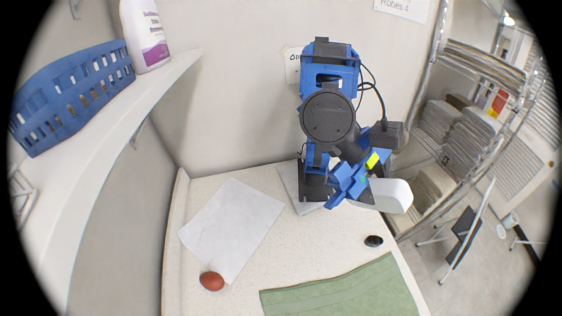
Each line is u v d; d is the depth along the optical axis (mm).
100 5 182
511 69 224
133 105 112
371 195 276
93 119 106
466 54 378
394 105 709
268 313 335
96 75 106
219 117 559
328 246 474
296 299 362
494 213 1122
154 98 148
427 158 1156
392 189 255
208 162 679
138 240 311
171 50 370
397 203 249
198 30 359
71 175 52
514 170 879
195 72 436
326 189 604
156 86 152
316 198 578
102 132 83
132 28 160
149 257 328
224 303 353
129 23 154
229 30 384
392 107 715
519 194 795
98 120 101
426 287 862
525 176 735
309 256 456
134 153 378
